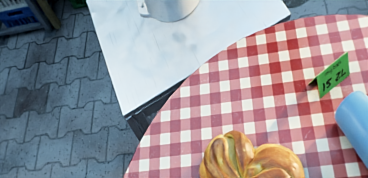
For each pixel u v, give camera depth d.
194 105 0.607
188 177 0.556
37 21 2.267
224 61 0.631
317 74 0.582
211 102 0.602
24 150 1.936
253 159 0.497
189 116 0.600
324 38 0.608
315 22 0.625
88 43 2.163
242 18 0.818
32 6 2.088
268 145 0.514
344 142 0.527
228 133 0.533
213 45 0.803
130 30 0.875
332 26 0.614
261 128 0.564
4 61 2.252
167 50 0.825
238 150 0.507
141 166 0.580
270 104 0.578
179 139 0.586
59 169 1.840
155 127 0.605
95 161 1.813
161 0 0.824
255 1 0.830
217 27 0.822
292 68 0.597
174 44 0.828
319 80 0.545
